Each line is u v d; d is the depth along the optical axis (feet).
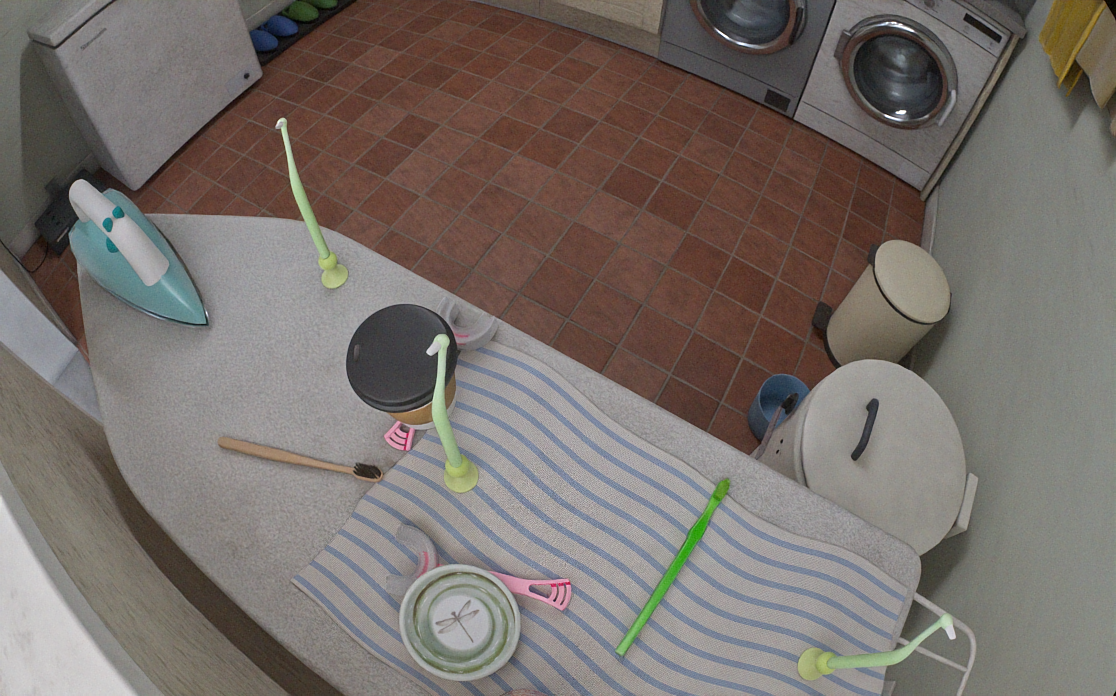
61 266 5.594
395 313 1.504
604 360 5.125
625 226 5.826
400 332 1.478
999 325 3.253
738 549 1.589
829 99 6.177
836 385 2.765
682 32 6.621
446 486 1.666
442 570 1.453
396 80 6.955
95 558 1.229
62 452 1.751
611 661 1.439
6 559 0.730
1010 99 4.066
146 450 1.667
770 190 6.167
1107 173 2.082
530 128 6.489
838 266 5.707
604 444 1.737
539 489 1.668
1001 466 2.542
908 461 2.536
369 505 1.620
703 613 1.497
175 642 1.209
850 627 1.463
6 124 4.514
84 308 1.930
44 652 0.660
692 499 1.660
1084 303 2.157
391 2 8.041
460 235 5.729
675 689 1.400
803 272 5.643
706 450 1.733
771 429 3.343
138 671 0.744
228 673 1.304
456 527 1.606
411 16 7.777
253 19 7.609
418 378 1.423
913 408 2.676
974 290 3.942
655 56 7.279
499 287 5.449
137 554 1.590
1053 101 3.013
